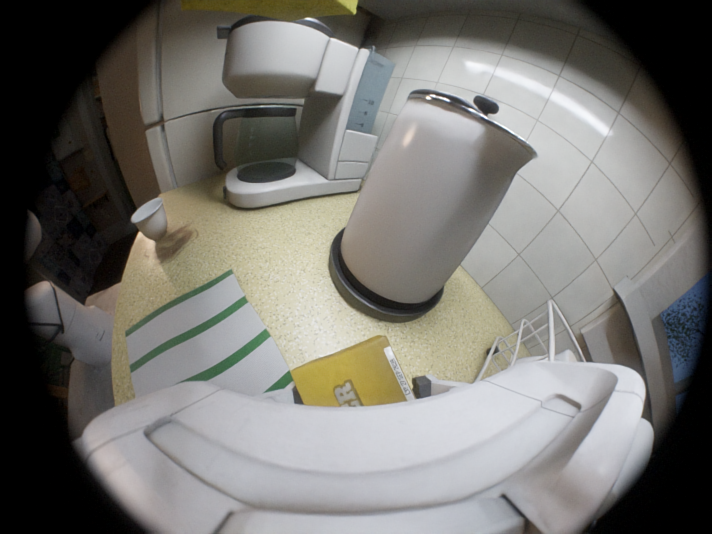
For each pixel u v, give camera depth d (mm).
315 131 269
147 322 78
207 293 139
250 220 233
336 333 168
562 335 158
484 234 262
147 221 101
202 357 99
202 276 149
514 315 246
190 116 143
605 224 71
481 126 62
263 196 237
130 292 76
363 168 336
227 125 236
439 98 65
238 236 206
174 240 155
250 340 132
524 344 231
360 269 171
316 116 247
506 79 94
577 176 91
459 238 117
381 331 184
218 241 188
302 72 114
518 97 102
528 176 161
